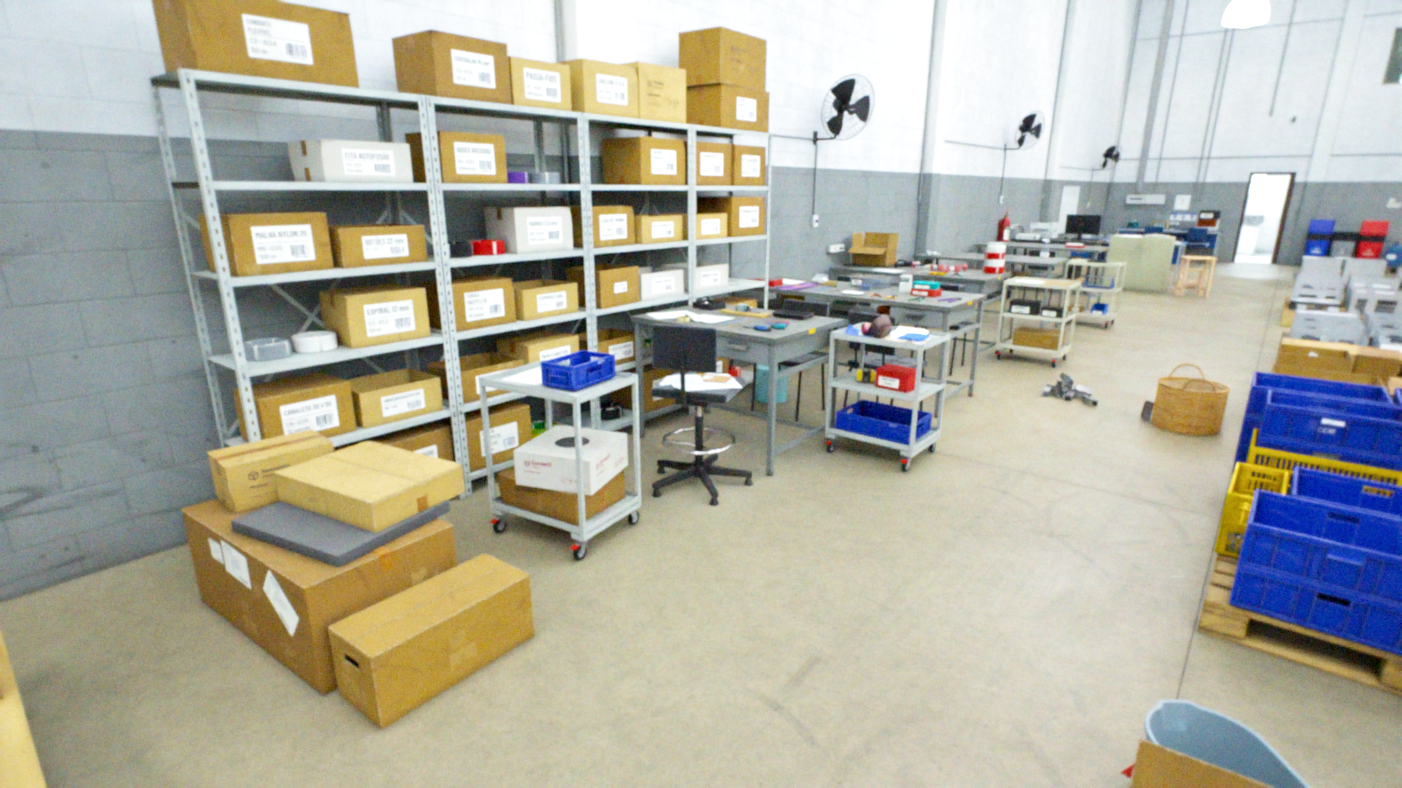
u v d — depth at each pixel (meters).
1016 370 6.815
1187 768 1.448
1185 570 3.240
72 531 3.097
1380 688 2.466
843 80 6.665
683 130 5.335
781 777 2.091
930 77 8.925
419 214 4.066
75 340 2.990
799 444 4.817
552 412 4.880
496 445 4.096
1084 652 2.662
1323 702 2.407
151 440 3.262
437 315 3.856
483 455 4.044
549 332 4.567
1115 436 5.000
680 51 5.151
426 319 3.639
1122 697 2.427
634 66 4.448
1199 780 1.437
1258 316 9.802
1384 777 2.100
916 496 4.009
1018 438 4.951
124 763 2.132
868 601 2.986
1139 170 17.897
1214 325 9.133
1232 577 2.907
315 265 3.186
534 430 4.467
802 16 6.616
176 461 3.353
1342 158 15.575
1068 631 2.788
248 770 2.108
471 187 3.652
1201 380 4.918
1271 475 3.478
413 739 2.229
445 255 3.606
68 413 3.015
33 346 2.891
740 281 5.919
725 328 4.298
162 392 3.261
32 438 2.939
